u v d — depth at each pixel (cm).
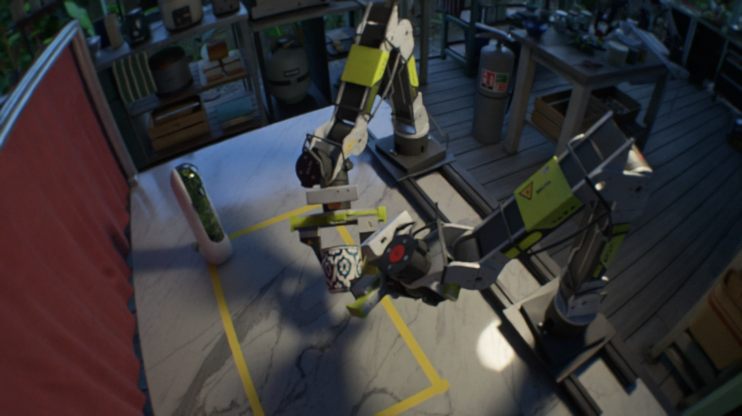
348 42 257.6
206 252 85.4
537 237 46.4
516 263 86.6
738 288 88.0
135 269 87.4
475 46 307.5
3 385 24.6
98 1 183.8
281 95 256.1
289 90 253.4
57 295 46.5
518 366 69.4
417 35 275.5
